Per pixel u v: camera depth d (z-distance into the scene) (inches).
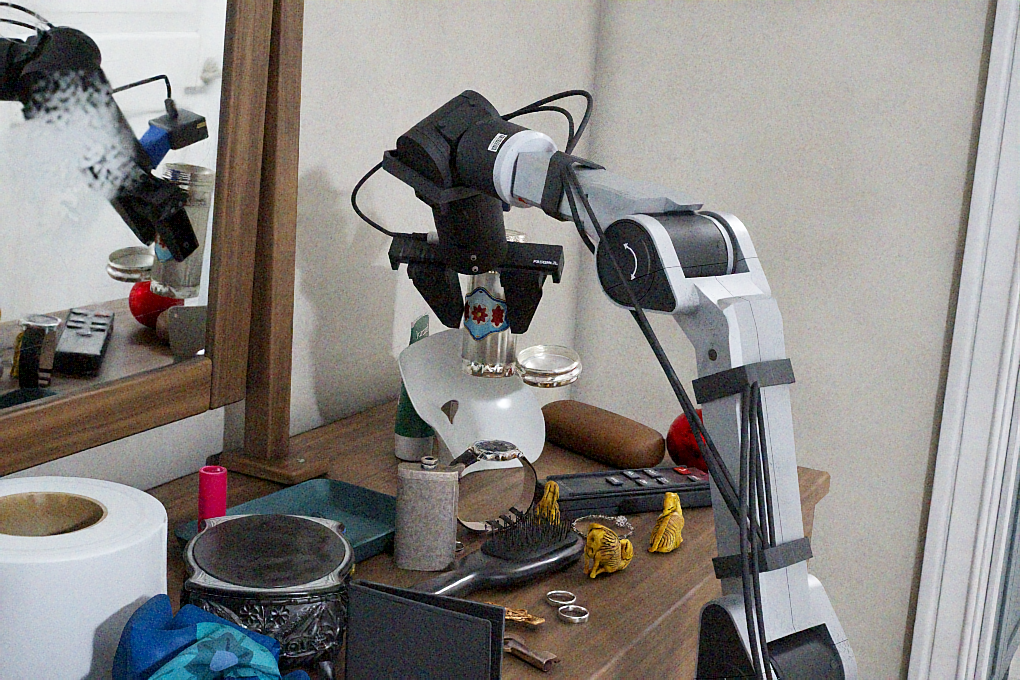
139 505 37.26
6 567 33.32
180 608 38.29
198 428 54.19
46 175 42.14
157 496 50.26
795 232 75.68
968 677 75.16
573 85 77.49
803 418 77.09
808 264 75.63
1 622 33.60
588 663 39.58
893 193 73.00
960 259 71.97
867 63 72.58
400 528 45.05
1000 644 105.21
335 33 57.86
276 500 48.79
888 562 76.16
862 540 76.64
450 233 47.50
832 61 73.38
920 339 73.53
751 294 37.75
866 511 76.28
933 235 72.40
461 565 44.20
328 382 61.35
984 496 72.86
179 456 53.47
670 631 43.68
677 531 48.23
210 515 41.72
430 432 56.03
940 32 70.70
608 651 40.41
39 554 33.69
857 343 75.08
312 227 58.57
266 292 51.72
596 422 57.60
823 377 76.22
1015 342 71.35
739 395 36.43
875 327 74.51
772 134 75.43
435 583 42.49
